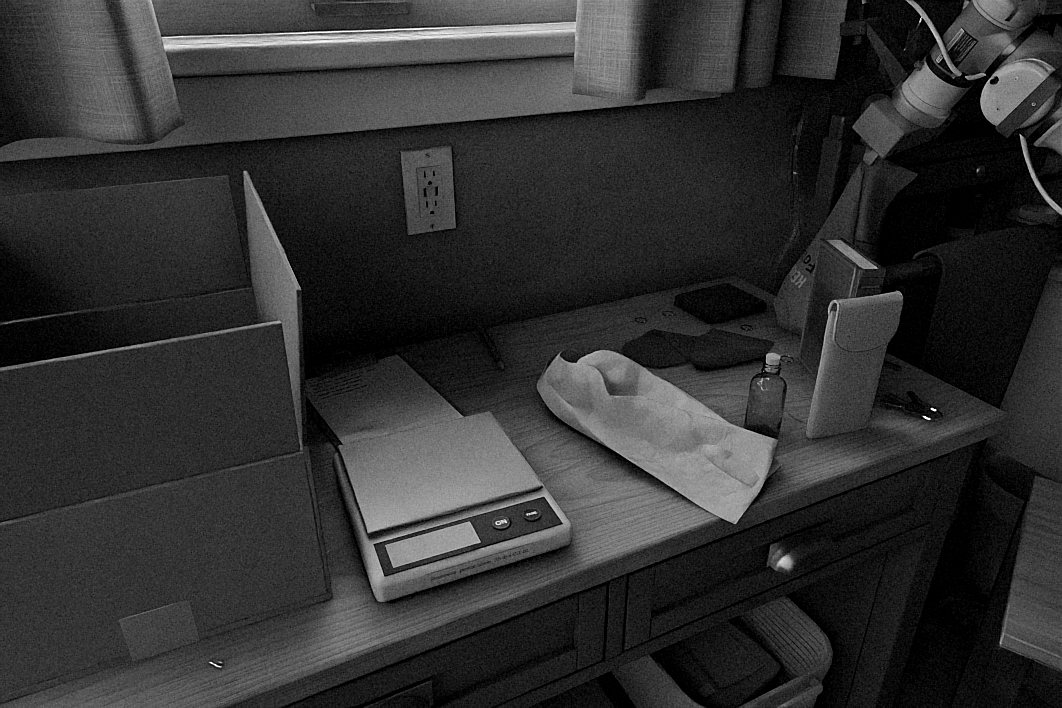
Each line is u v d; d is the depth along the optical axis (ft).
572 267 3.877
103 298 2.654
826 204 3.662
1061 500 3.110
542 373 3.099
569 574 2.220
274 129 2.916
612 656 2.578
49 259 2.543
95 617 1.853
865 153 3.266
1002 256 3.595
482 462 2.478
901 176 3.332
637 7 2.918
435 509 2.267
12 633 1.782
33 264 2.529
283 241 3.164
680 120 3.798
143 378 1.577
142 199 2.588
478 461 2.483
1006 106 2.407
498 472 2.429
